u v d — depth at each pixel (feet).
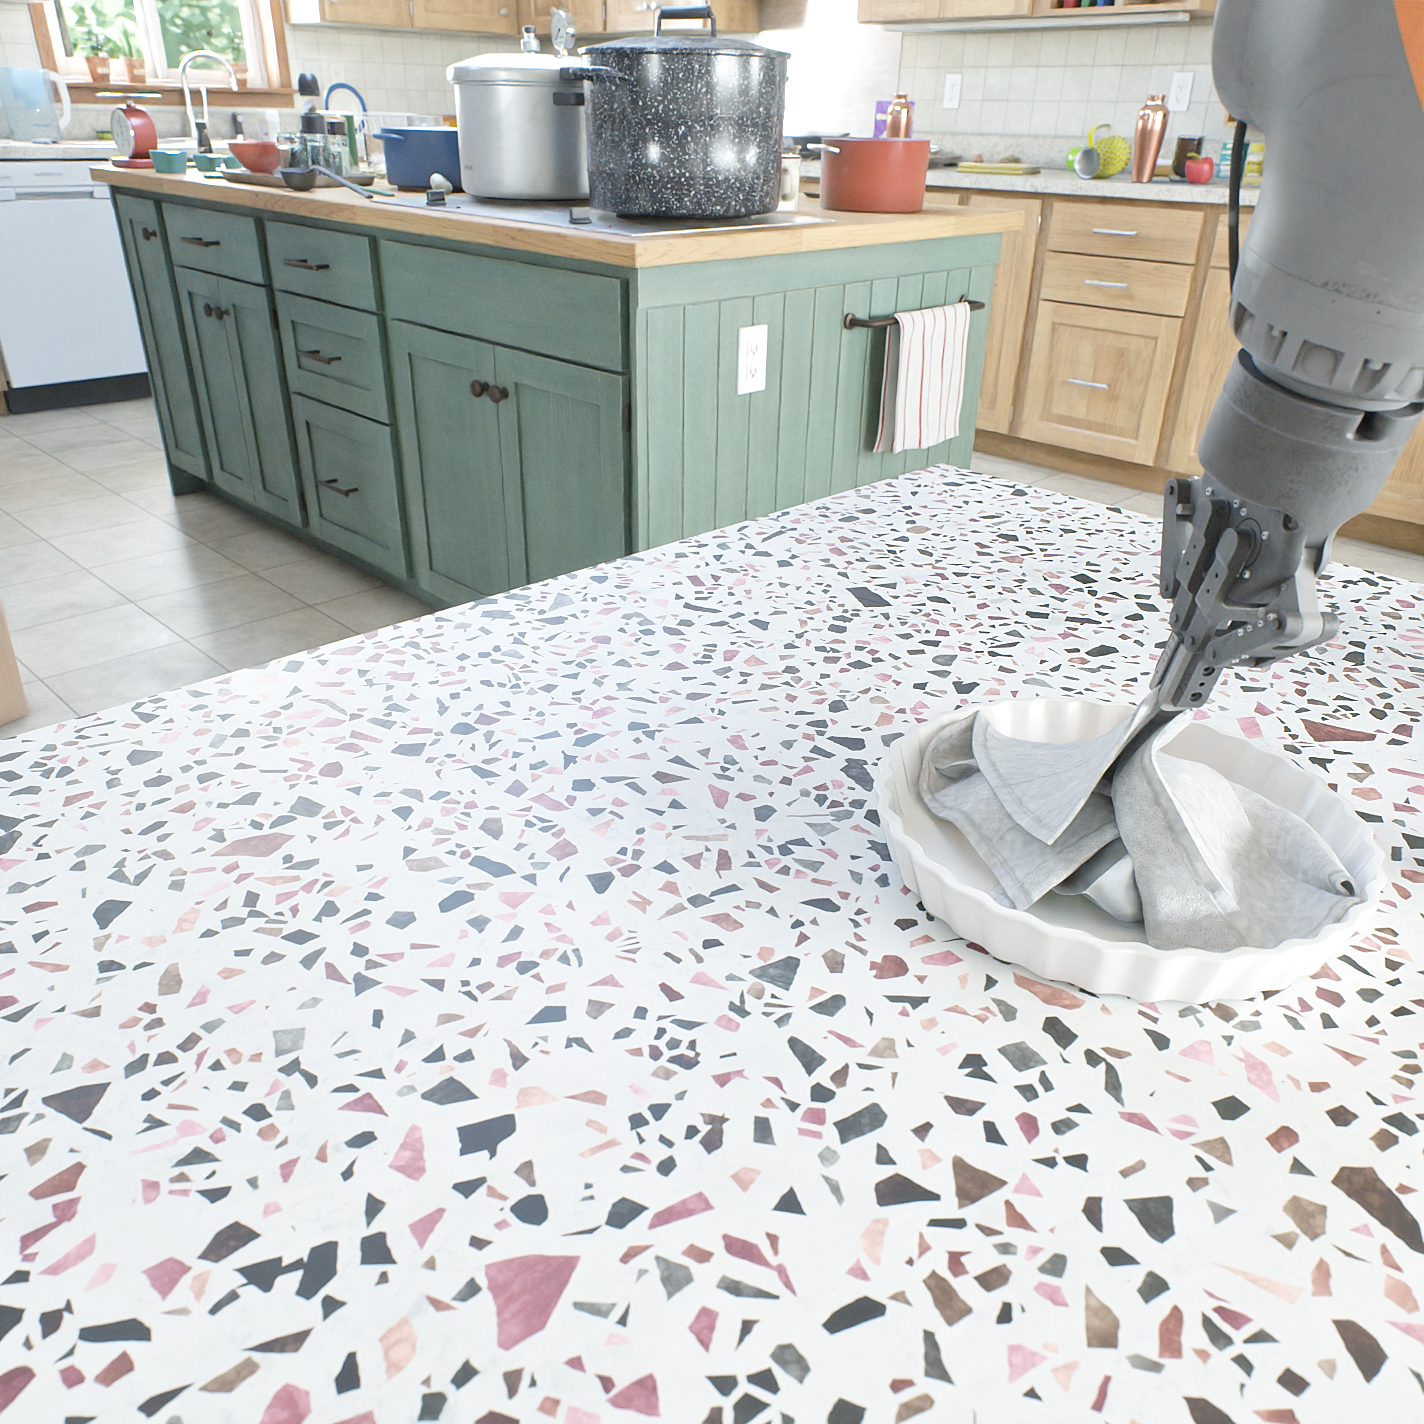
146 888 2.134
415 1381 1.325
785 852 2.274
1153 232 11.383
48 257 13.916
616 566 3.668
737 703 2.839
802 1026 1.844
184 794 2.422
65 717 7.565
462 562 8.223
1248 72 1.406
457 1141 1.628
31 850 2.235
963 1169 1.602
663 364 6.356
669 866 2.224
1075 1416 1.305
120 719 2.707
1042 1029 1.849
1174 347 11.584
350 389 8.523
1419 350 1.376
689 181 6.387
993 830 2.188
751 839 2.312
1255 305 1.470
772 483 7.342
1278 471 1.547
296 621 9.021
